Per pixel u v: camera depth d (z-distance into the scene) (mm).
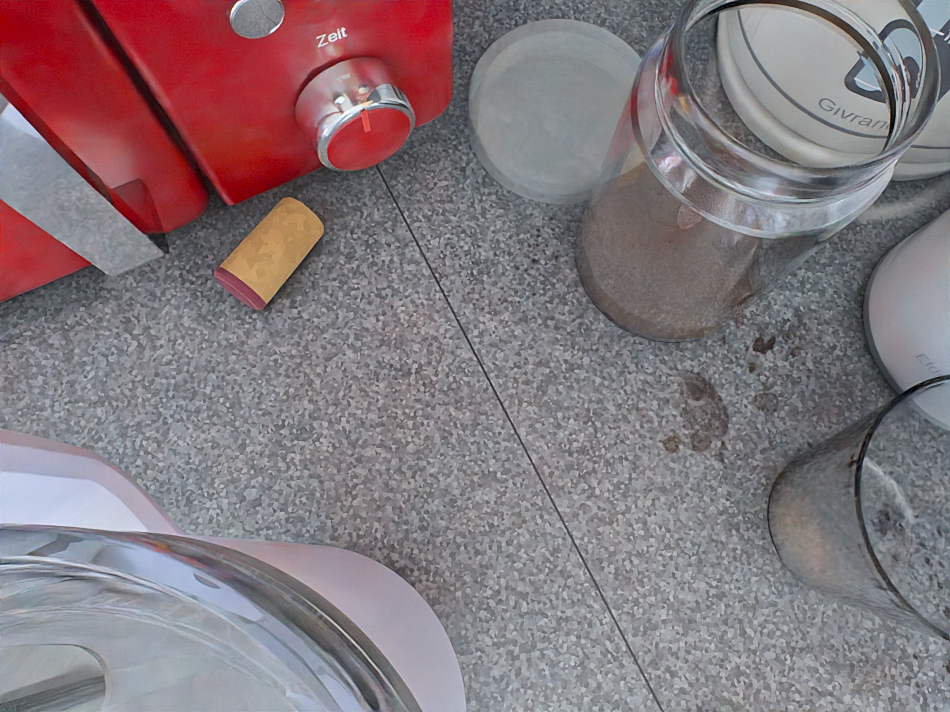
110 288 307
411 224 319
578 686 272
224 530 283
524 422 297
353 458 292
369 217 319
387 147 276
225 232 316
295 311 307
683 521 289
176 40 213
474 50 343
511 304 311
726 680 274
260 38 227
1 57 192
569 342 307
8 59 193
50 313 304
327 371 301
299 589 81
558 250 318
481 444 295
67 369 298
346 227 318
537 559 283
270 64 239
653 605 280
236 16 211
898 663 277
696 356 307
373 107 251
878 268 310
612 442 296
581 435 297
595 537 286
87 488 177
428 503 288
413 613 144
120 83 218
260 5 211
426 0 246
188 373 299
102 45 205
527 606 279
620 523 288
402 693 78
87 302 306
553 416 298
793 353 309
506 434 296
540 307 311
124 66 219
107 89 217
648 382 303
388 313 308
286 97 257
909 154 305
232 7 209
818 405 303
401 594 155
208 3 206
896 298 285
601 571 283
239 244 314
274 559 94
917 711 273
